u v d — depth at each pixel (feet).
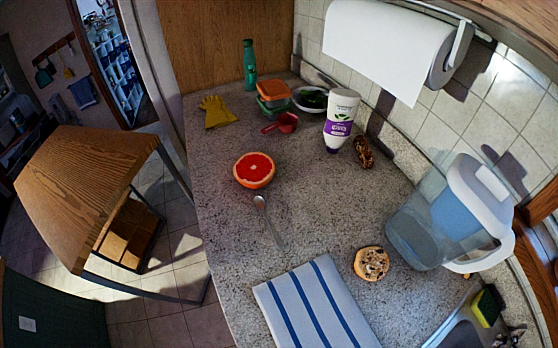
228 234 1.413
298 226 1.459
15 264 2.374
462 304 0.885
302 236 1.406
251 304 1.086
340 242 1.364
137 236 4.013
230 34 2.480
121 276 3.453
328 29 1.212
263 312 1.038
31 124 3.293
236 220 1.491
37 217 1.067
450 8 0.427
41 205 1.172
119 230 3.453
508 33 0.231
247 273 1.225
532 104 0.483
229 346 2.786
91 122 5.720
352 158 1.914
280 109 2.177
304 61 2.844
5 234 2.886
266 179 1.577
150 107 8.418
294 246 1.356
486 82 0.763
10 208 3.852
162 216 4.655
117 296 3.101
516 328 0.471
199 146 2.043
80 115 5.228
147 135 1.848
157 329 2.808
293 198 1.623
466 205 0.661
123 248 3.194
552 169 0.413
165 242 4.189
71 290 2.805
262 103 2.246
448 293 0.986
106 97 5.471
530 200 0.591
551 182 0.418
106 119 6.065
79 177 1.460
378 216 1.489
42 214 1.104
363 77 1.916
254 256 1.307
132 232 3.460
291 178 1.758
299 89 2.536
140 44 2.040
